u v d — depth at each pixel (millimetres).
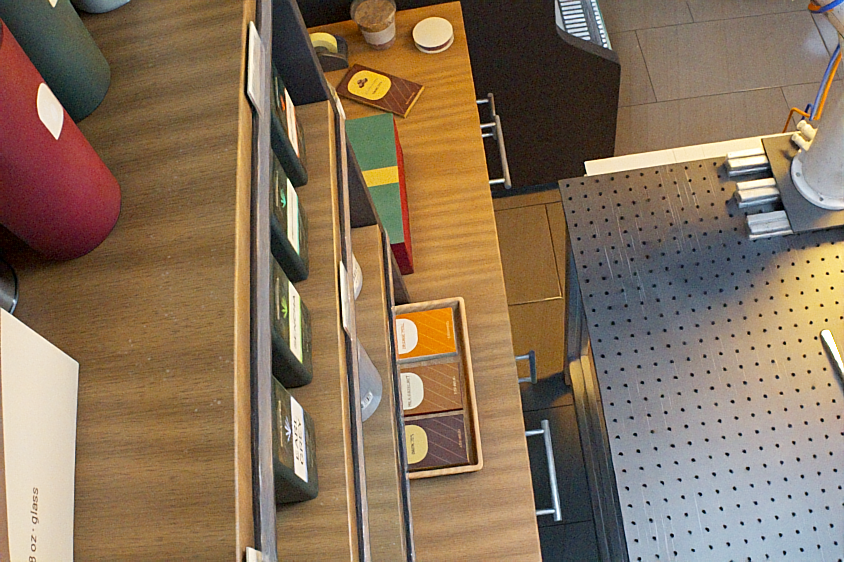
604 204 1329
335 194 802
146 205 495
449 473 1176
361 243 1064
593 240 1305
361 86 1504
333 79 1536
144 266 477
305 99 836
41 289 483
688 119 2424
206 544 402
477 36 1772
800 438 1122
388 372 985
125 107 533
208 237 477
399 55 1535
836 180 1175
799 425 1130
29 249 498
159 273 473
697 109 2434
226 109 516
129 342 457
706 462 1133
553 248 2320
